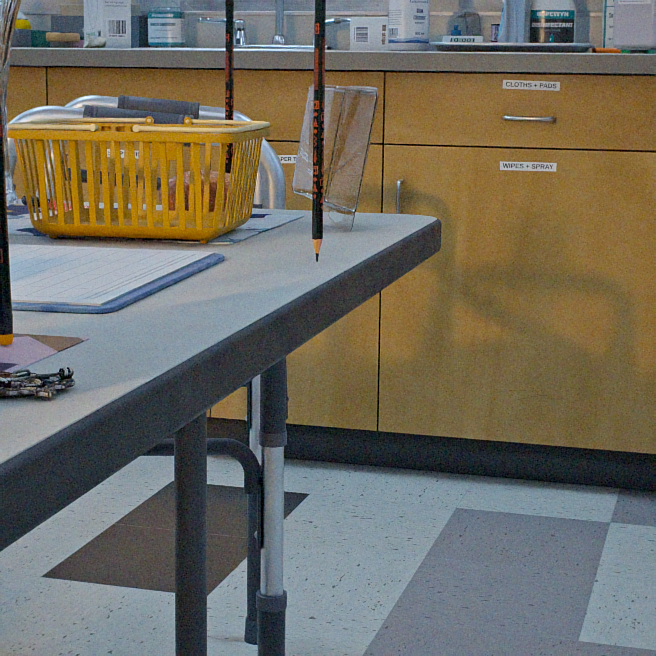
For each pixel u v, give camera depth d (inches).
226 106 48.70
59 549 101.55
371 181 116.28
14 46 123.47
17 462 18.17
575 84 110.54
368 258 37.73
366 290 37.06
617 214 111.34
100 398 21.41
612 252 111.95
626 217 111.19
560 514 111.03
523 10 126.06
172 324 27.59
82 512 109.98
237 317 28.45
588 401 114.46
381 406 119.32
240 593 93.53
